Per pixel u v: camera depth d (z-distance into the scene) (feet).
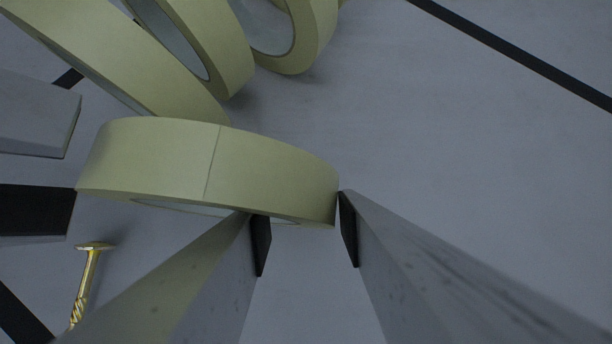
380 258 0.201
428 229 0.600
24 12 0.295
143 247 0.574
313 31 0.495
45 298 0.539
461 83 0.726
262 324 0.534
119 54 0.320
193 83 0.382
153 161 0.245
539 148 0.670
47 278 0.550
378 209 0.279
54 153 0.224
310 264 0.571
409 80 0.725
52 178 0.617
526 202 0.625
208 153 0.251
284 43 0.654
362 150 0.657
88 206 0.598
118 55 0.320
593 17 0.812
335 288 0.557
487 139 0.674
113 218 0.591
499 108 0.704
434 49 0.760
